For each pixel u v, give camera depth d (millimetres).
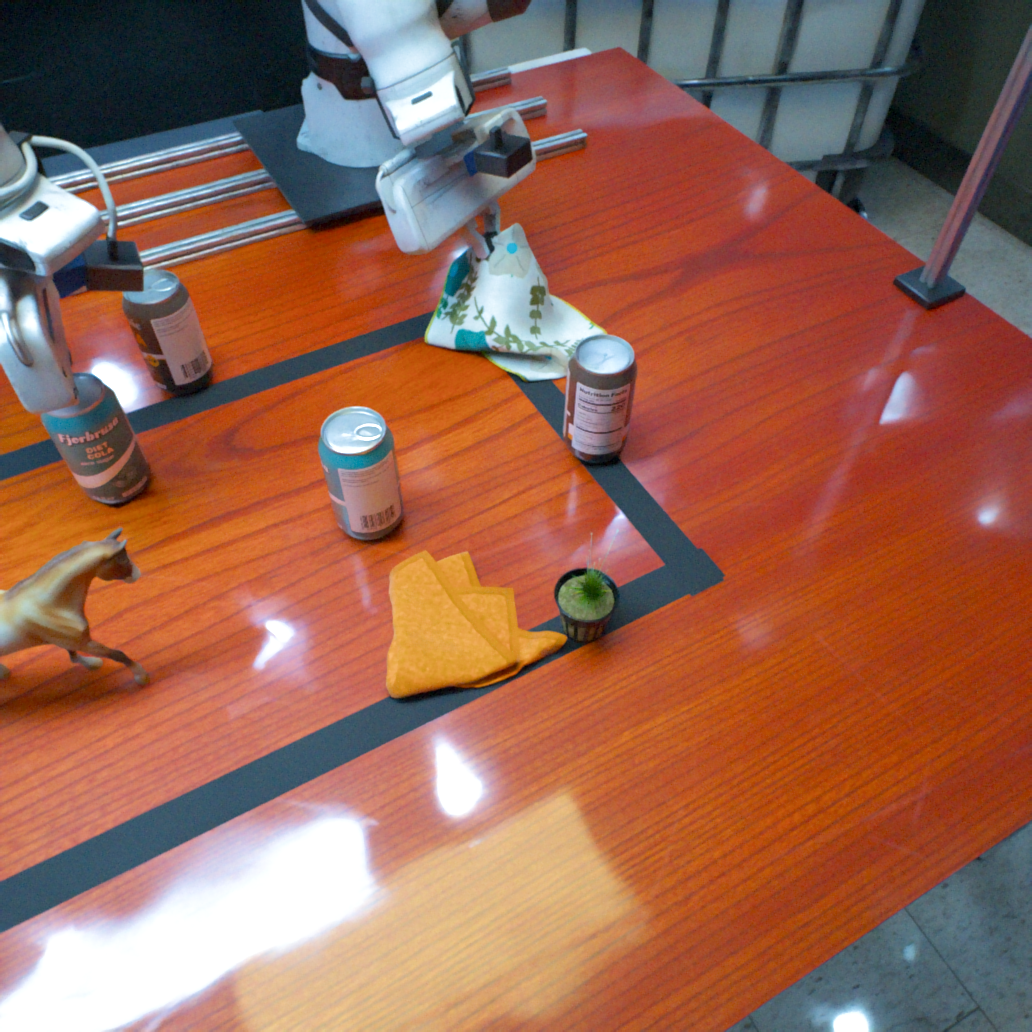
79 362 973
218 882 627
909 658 744
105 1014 574
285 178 1164
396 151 1188
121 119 2870
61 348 676
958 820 658
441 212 884
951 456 891
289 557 807
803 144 2085
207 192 1157
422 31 811
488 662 720
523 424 917
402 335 1005
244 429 910
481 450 893
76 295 1048
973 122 2420
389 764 683
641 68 1428
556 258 1100
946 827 654
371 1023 572
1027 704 718
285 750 689
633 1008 578
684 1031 570
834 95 1999
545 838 648
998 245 2453
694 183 1211
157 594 781
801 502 852
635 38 1842
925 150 2642
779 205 1178
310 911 615
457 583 782
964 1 2318
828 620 768
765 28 1861
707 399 942
